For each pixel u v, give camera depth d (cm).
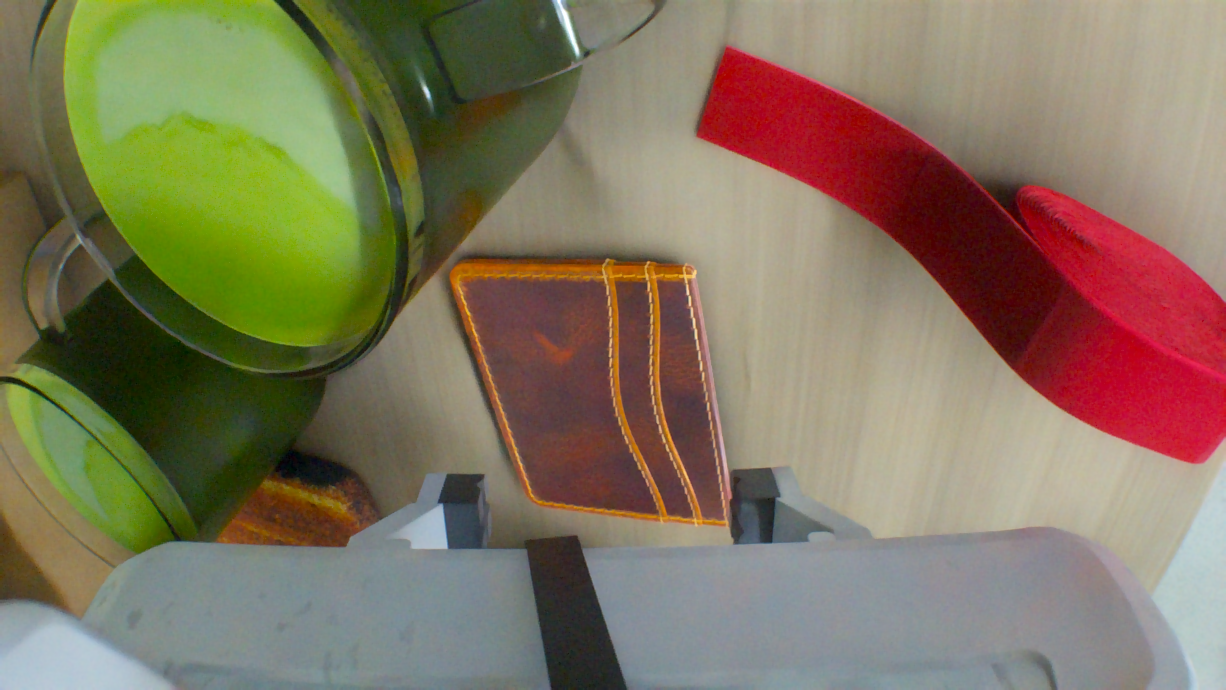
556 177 23.1
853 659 13.3
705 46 19.4
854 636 13.8
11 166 31.5
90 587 37.9
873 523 26.8
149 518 25.7
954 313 21.4
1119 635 12.6
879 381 23.5
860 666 13.2
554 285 24.5
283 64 13.1
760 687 13.2
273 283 16.4
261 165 14.6
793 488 20.1
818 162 20.0
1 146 30.9
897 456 24.9
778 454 26.4
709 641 13.9
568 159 22.6
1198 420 15.8
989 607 14.2
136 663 5.1
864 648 13.5
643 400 26.2
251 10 12.7
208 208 15.8
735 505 20.6
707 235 22.6
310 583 15.4
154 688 5.1
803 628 14.1
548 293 24.8
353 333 16.3
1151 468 21.8
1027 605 14.2
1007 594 14.5
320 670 13.2
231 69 13.5
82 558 37.3
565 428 28.0
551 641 12.8
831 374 23.9
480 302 25.9
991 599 14.4
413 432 32.0
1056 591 14.4
